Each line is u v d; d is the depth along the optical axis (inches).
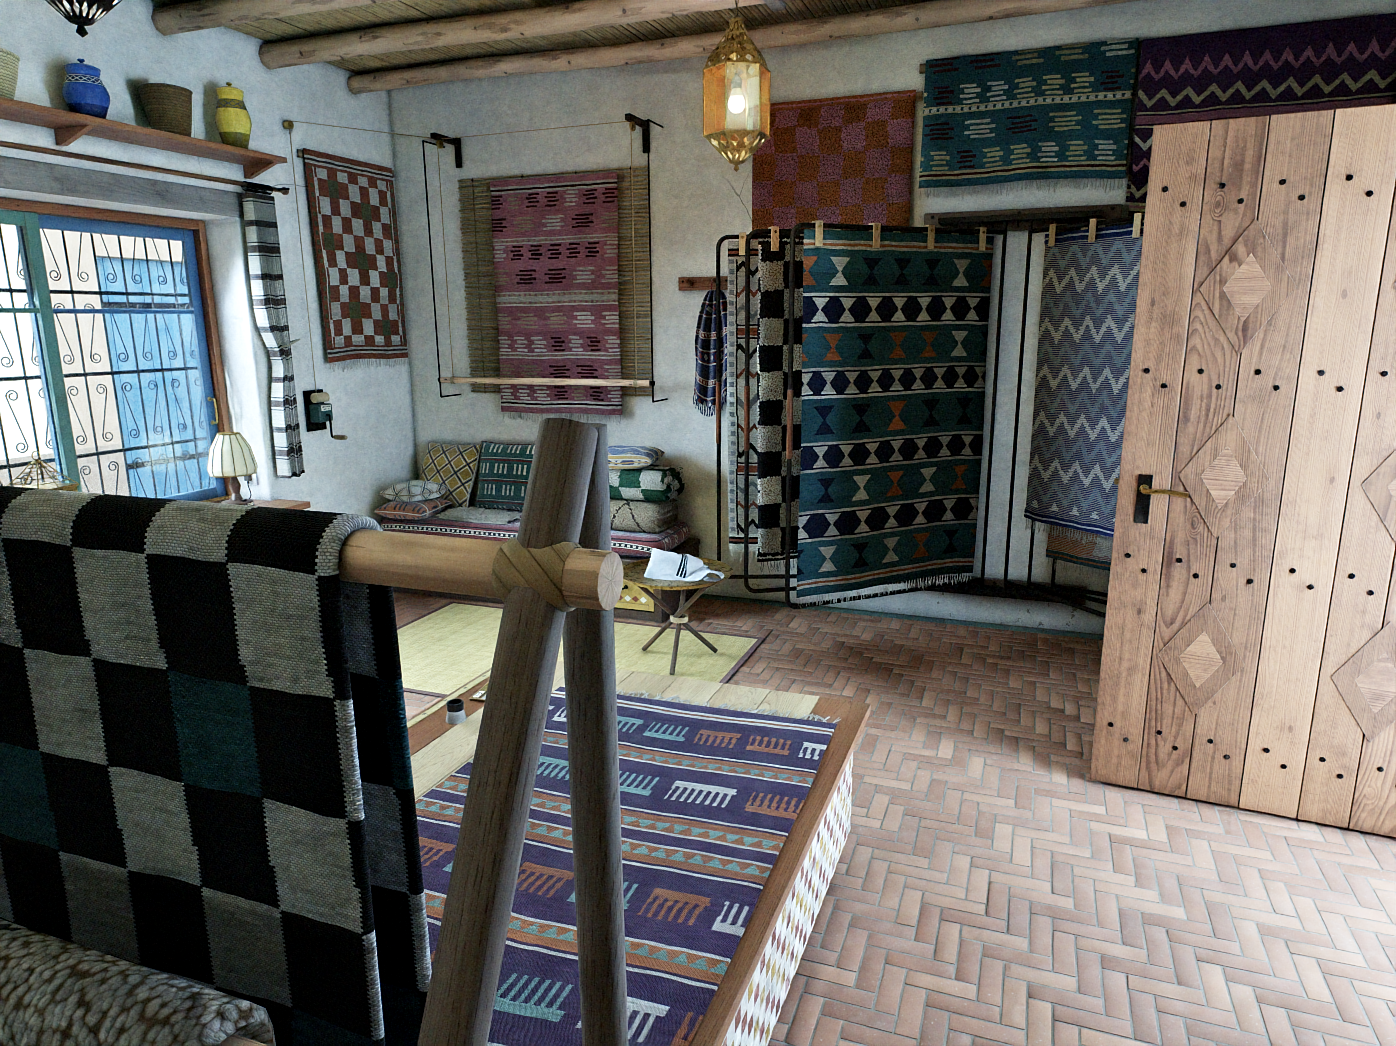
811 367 154.60
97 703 28.69
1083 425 158.50
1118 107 157.35
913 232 164.07
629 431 205.68
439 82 190.98
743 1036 66.99
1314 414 102.13
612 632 25.79
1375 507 101.34
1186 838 108.45
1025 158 163.55
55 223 151.62
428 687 155.02
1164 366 107.62
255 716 26.34
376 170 205.96
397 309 215.05
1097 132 159.19
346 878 26.35
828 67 174.30
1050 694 150.39
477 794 21.47
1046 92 160.70
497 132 201.63
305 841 26.68
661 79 186.19
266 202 174.37
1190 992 83.61
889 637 177.99
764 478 167.69
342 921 26.80
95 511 27.53
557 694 106.09
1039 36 160.76
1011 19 161.72
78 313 156.44
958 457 170.67
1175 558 111.35
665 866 72.35
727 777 86.39
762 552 170.75
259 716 26.28
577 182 195.74
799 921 82.69
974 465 172.71
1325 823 110.15
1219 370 105.26
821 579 164.17
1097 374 154.57
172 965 30.10
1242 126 99.59
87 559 27.50
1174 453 109.34
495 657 22.46
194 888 28.94
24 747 30.46
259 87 175.66
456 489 215.04
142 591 26.92
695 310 194.06
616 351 200.06
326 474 199.59
